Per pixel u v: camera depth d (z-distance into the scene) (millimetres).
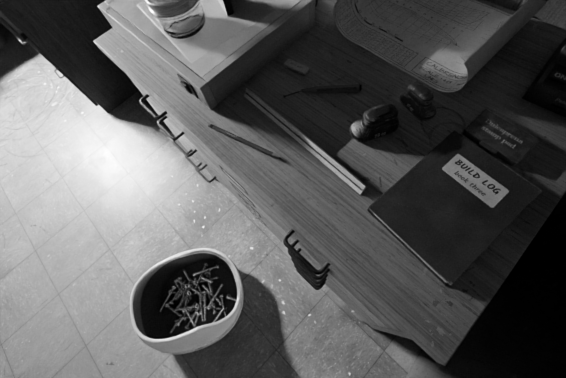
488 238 408
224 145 556
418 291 406
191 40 597
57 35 1385
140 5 677
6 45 2291
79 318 1291
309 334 1153
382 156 505
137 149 1668
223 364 1143
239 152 545
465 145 475
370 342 1114
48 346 1255
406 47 607
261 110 580
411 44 609
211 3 645
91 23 1455
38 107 1930
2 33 2373
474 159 462
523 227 425
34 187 1642
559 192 441
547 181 450
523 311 680
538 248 787
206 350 1173
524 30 588
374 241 444
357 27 649
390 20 646
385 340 1111
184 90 634
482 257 415
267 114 572
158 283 1280
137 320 1124
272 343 1155
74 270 1394
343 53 623
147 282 1226
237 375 1121
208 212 1440
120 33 729
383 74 584
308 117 560
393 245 438
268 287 1251
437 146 481
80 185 1608
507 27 504
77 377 1187
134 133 1723
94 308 1302
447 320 387
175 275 1320
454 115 523
